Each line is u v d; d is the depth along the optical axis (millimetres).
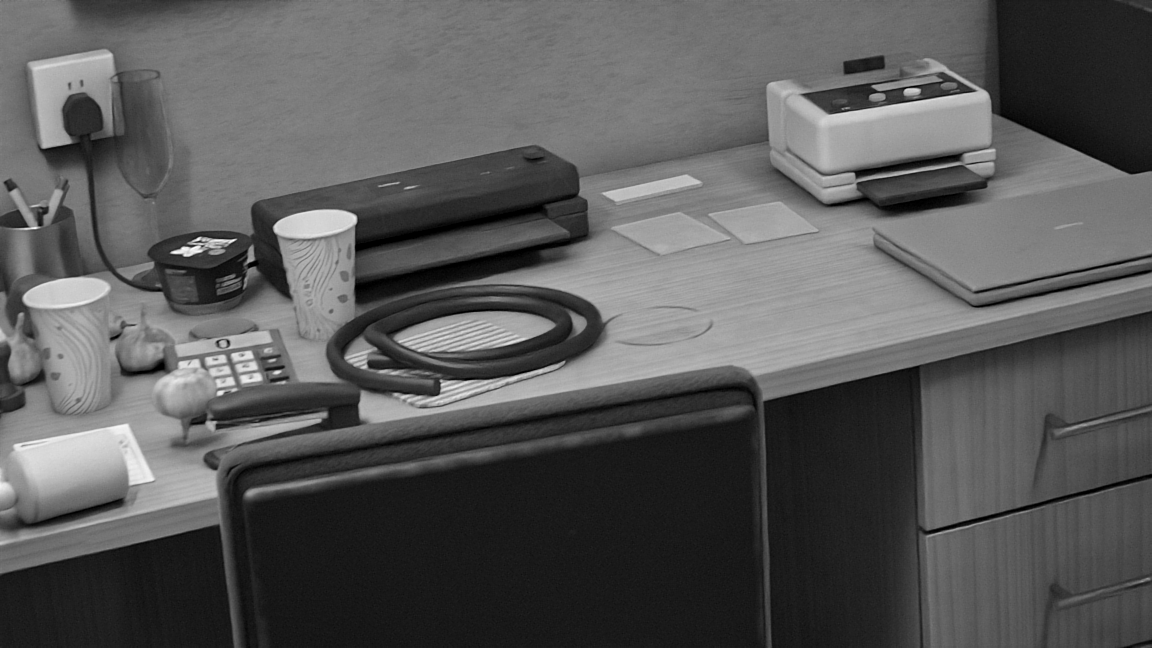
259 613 2266
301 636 2279
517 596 2315
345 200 3057
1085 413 2912
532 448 2272
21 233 3007
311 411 2644
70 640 3234
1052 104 3420
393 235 3049
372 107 3238
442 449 2278
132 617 3255
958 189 3137
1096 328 2890
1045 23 3399
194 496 2560
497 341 2856
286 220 2921
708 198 3243
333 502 2243
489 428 2288
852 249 3044
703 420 2301
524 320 2919
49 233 3012
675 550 2336
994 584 2925
